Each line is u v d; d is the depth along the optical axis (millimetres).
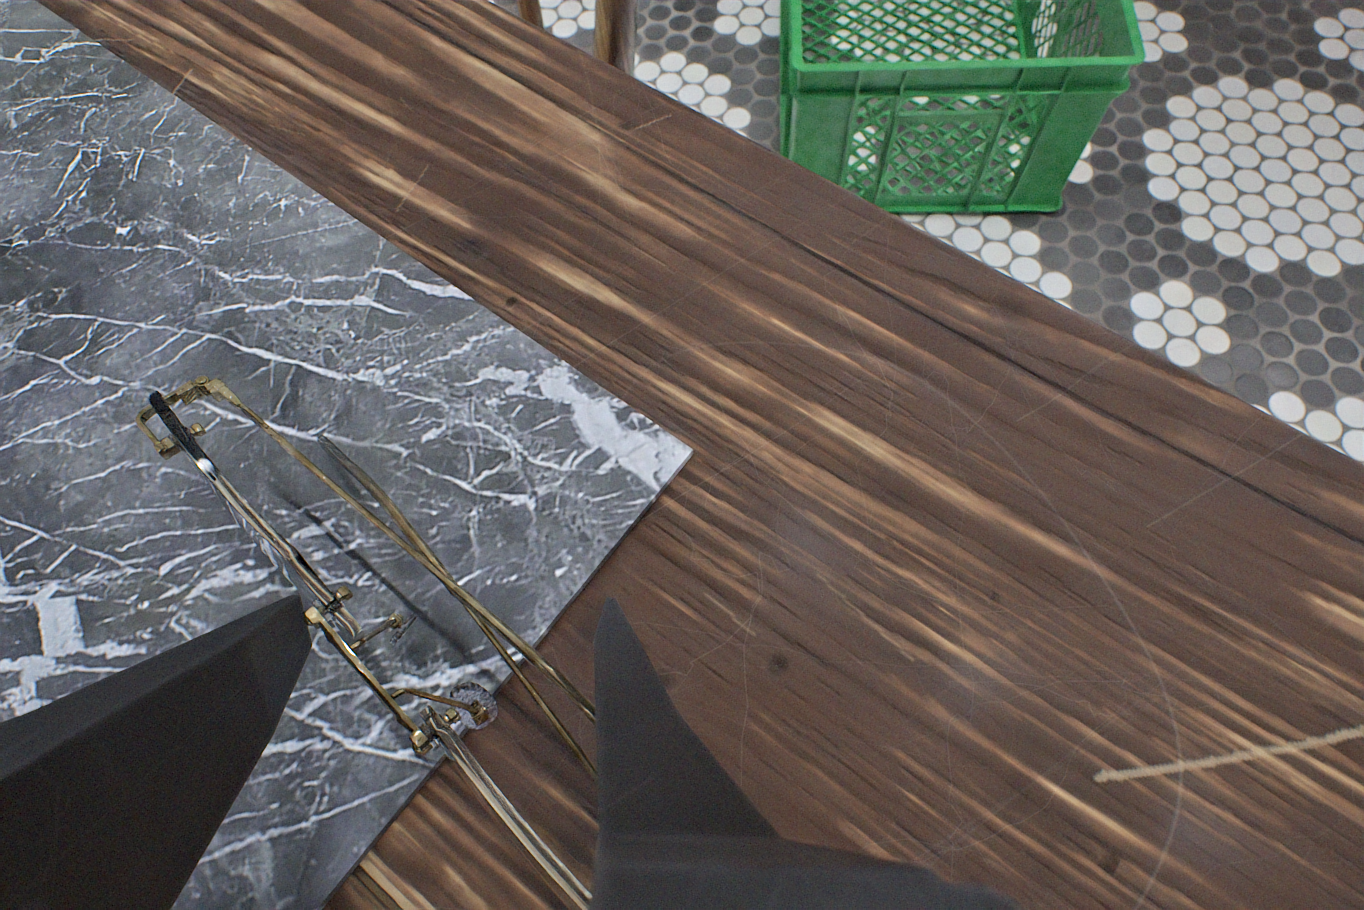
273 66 219
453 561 157
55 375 181
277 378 177
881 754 141
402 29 222
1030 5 1192
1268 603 147
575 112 205
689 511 161
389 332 179
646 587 156
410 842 141
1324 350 993
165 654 103
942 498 159
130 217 198
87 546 164
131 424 174
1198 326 1017
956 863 134
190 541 163
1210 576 150
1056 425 163
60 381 180
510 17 221
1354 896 129
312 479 166
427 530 160
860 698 145
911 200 1094
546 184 197
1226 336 1009
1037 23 1165
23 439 175
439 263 190
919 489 160
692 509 162
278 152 207
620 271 185
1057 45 1091
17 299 190
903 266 181
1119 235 1077
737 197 191
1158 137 1137
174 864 99
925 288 178
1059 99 912
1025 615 149
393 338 179
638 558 158
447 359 176
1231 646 145
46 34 226
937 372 170
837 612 152
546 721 147
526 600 153
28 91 218
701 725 145
